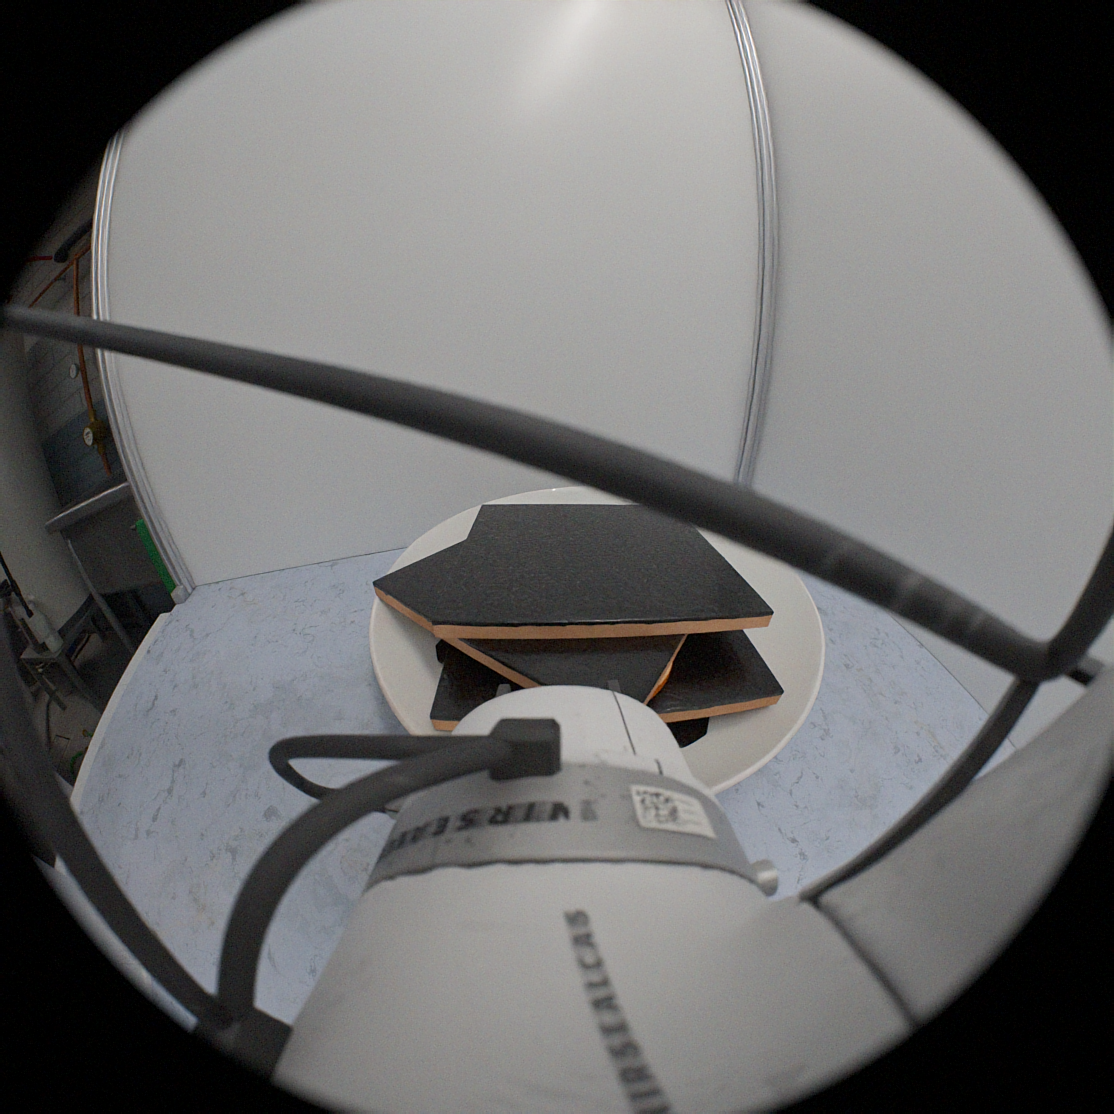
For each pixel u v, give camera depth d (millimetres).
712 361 408
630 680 166
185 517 317
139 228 115
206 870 106
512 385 369
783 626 245
